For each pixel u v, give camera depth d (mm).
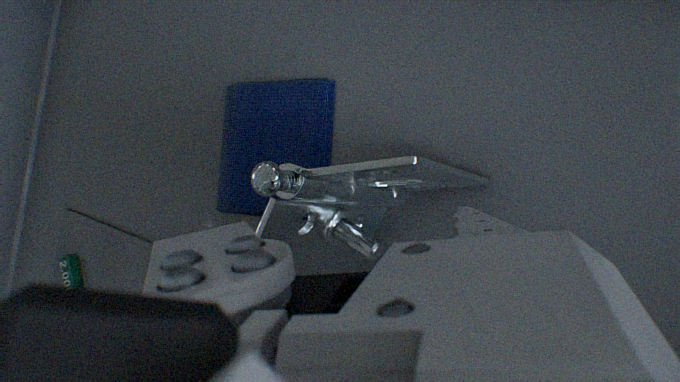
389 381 50
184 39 318
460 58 231
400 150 244
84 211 359
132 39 342
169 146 320
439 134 235
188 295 64
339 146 260
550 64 213
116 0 352
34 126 390
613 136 200
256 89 280
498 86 223
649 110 194
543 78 214
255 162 279
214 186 301
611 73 201
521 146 217
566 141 208
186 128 314
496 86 223
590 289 55
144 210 329
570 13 210
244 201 279
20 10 364
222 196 287
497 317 52
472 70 228
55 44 385
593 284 56
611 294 56
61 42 381
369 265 249
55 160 378
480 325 51
